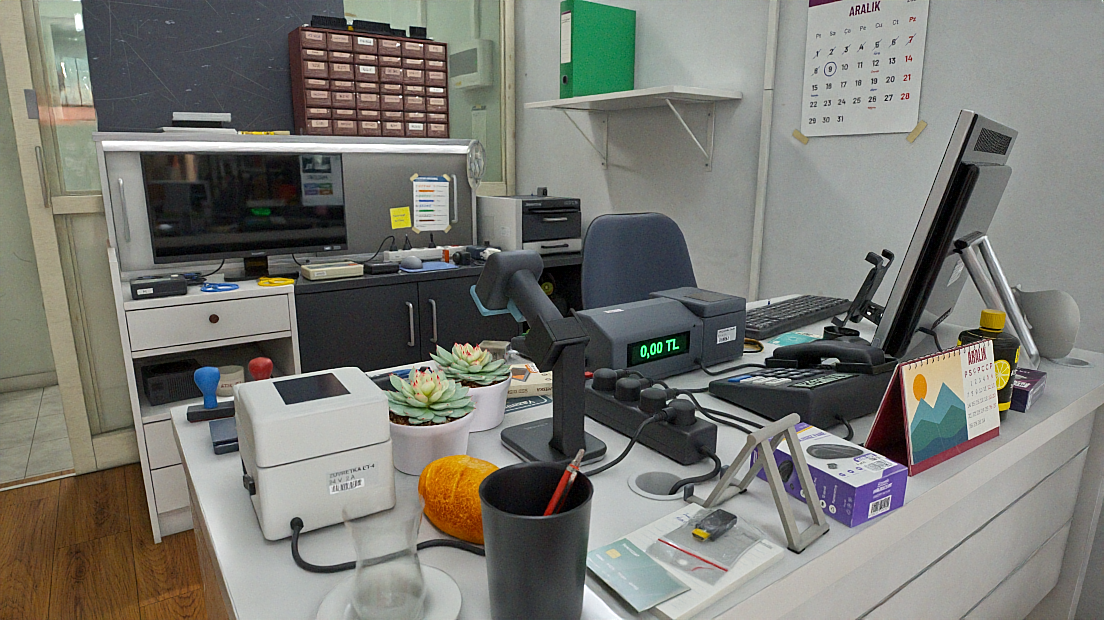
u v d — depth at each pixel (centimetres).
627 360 97.6
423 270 219.3
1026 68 136.7
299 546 58.6
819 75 176.0
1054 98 133.3
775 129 190.0
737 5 194.9
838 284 180.1
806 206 185.1
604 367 97.5
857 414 87.9
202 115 208.7
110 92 203.0
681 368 105.8
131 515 199.6
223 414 87.5
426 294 219.8
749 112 196.7
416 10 374.4
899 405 76.5
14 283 299.5
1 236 293.3
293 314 195.4
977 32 143.4
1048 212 137.0
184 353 234.3
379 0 416.8
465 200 260.6
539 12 277.2
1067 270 135.5
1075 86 130.0
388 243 245.3
